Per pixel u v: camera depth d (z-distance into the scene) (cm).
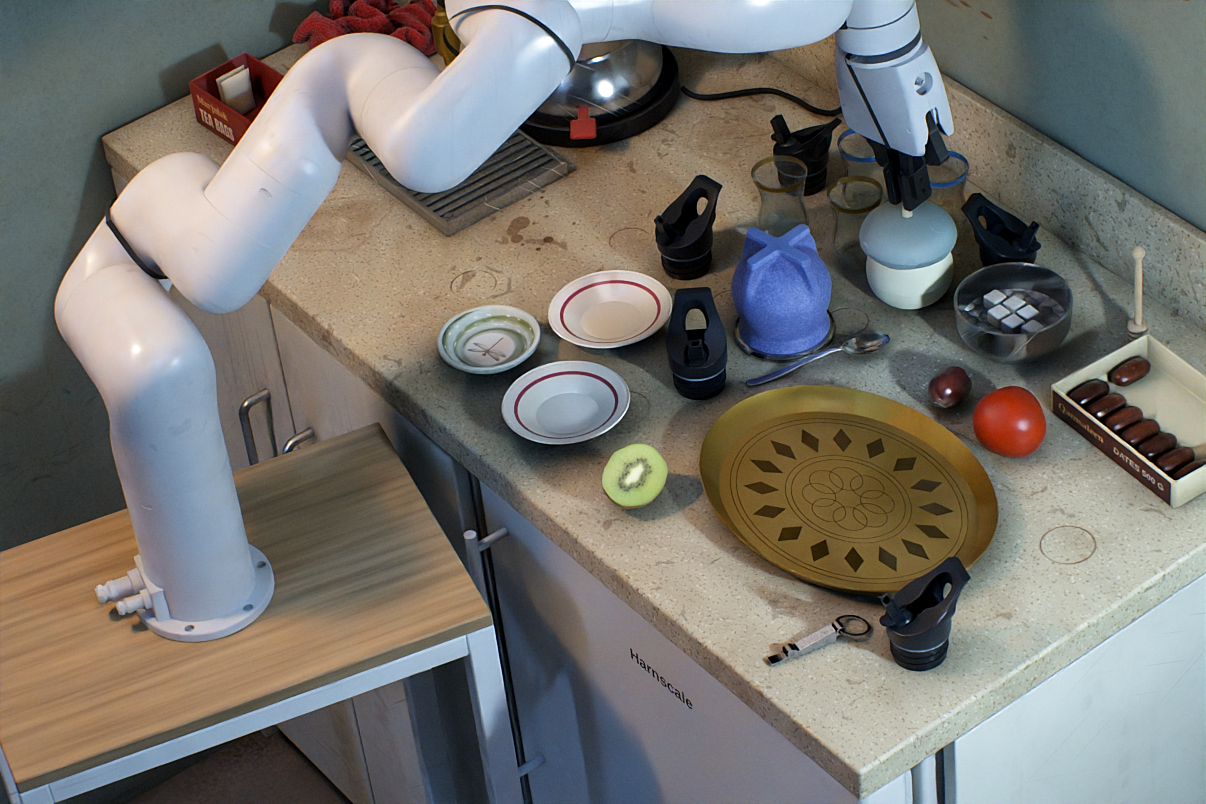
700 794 276.0
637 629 270.7
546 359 287.0
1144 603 257.8
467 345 288.3
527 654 294.7
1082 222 289.2
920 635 248.2
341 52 254.0
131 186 258.8
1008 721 253.4
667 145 311.4
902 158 277.1
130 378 251.6
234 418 328.5
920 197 280.2
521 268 298.0
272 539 278.8
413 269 299.6
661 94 316.0
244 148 251.2
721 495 269.7
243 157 251.0
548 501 271.8
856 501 267.4
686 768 275.9
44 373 333.9
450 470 285.0
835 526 265.2
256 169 250.1
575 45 247.9
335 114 252.9
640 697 277.1
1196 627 265.1
